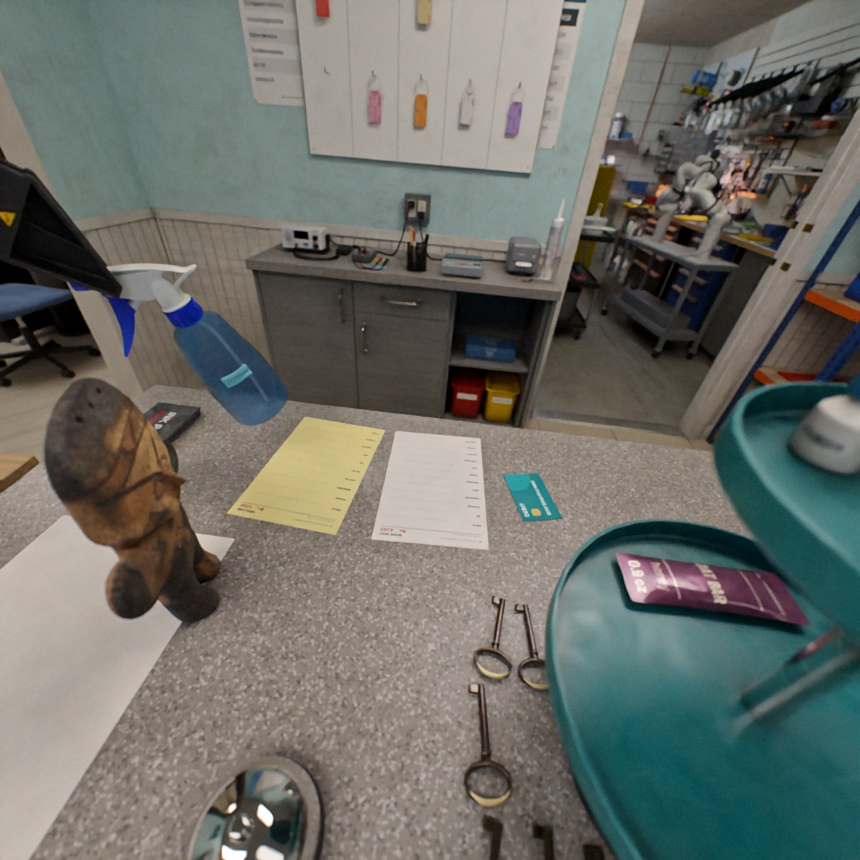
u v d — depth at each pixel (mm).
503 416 2009
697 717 224
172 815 259
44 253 309
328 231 1871
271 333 1787
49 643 338
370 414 658
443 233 1826
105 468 235
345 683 329
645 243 3396
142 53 1557
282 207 1837
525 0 1342
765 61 3791
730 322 3006
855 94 2815
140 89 1628
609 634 260
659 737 215
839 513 151
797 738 219
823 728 224
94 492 229
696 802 194
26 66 1323
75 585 381
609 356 3249
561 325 3367
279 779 247
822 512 150
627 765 204
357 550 437
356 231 1857
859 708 234
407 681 333
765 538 132
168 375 2151
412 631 368
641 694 231
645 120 5319
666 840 182
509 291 1517
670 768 204
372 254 1664
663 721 221
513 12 1362
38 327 2874
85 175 1566
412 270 1573
